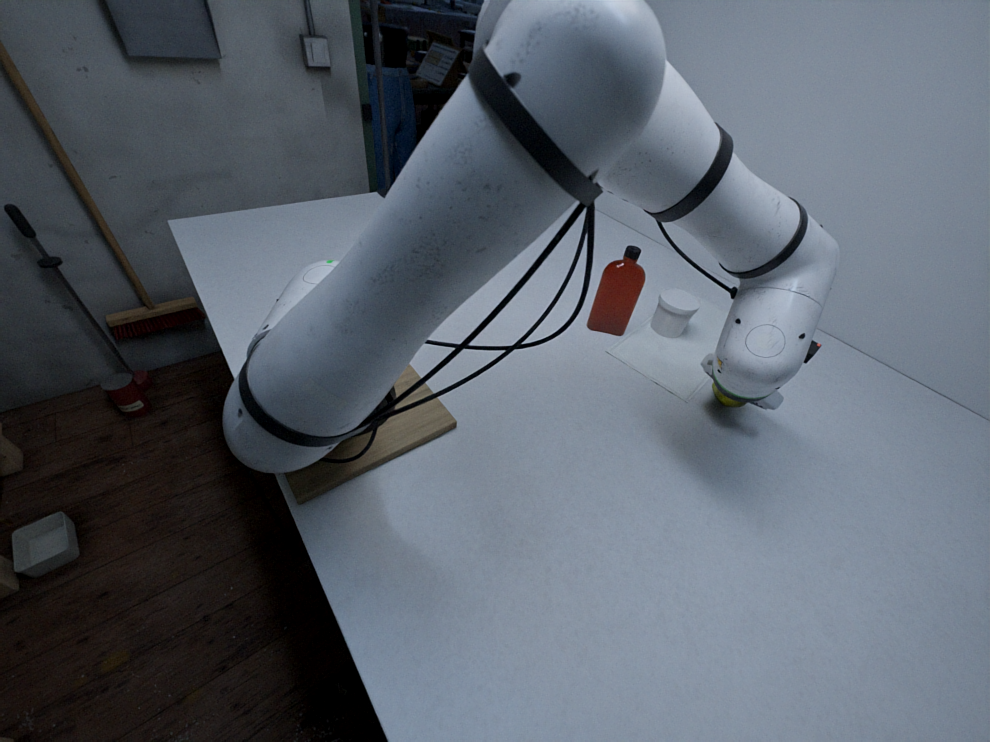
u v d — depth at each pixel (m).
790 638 0.535
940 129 0.817
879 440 0.824
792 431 0.813
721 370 0.569
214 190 1.608
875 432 0.839
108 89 1.287
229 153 1.566
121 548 1.325
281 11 1.416
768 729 0.463
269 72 1.494
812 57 0.926
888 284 0.963
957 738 0.478
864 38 0.854
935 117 0.816
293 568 1.343
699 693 0.480
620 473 0.691
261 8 1.382
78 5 1.159
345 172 1.862
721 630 0.532
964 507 0.726
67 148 1.310
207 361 1.951
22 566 1.219
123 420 1.666
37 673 1.084
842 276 1.027
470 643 0.489
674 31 1.127
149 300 1.647
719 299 1.162
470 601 0.522
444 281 0.291
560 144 0.229
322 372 0.338
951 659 0.540
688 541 0.617
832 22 0.882
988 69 0.747
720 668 0.501
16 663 1.094
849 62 0.883
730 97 1.079
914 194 0.877
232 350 0.791
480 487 0.641
